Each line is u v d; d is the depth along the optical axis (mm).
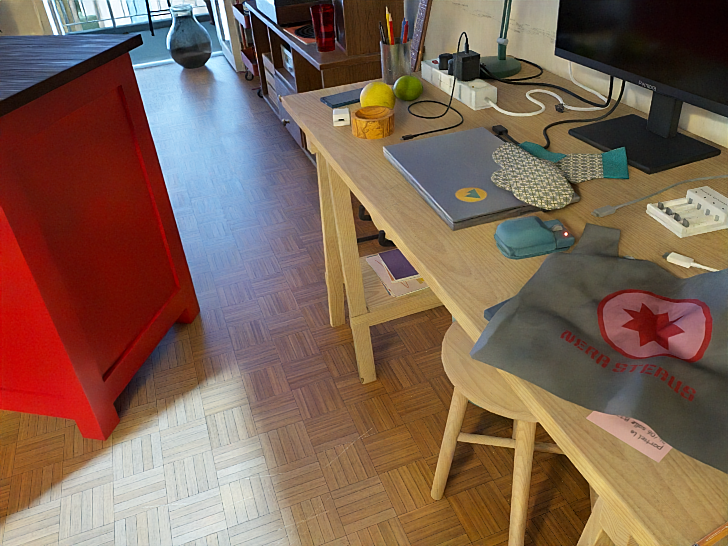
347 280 1600
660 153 1097
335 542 1343
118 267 1652
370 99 1340
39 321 1422
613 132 1189
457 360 1119
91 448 1614
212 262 2330
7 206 1265
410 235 948
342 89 1566
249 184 2875
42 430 1679
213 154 3206
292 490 1461
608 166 1089
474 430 1572
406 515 1385
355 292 1621
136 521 1422
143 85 4339
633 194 1005
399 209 1020
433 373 1753
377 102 1335
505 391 1047
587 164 1101
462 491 1426
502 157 1101
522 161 1074
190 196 2814
